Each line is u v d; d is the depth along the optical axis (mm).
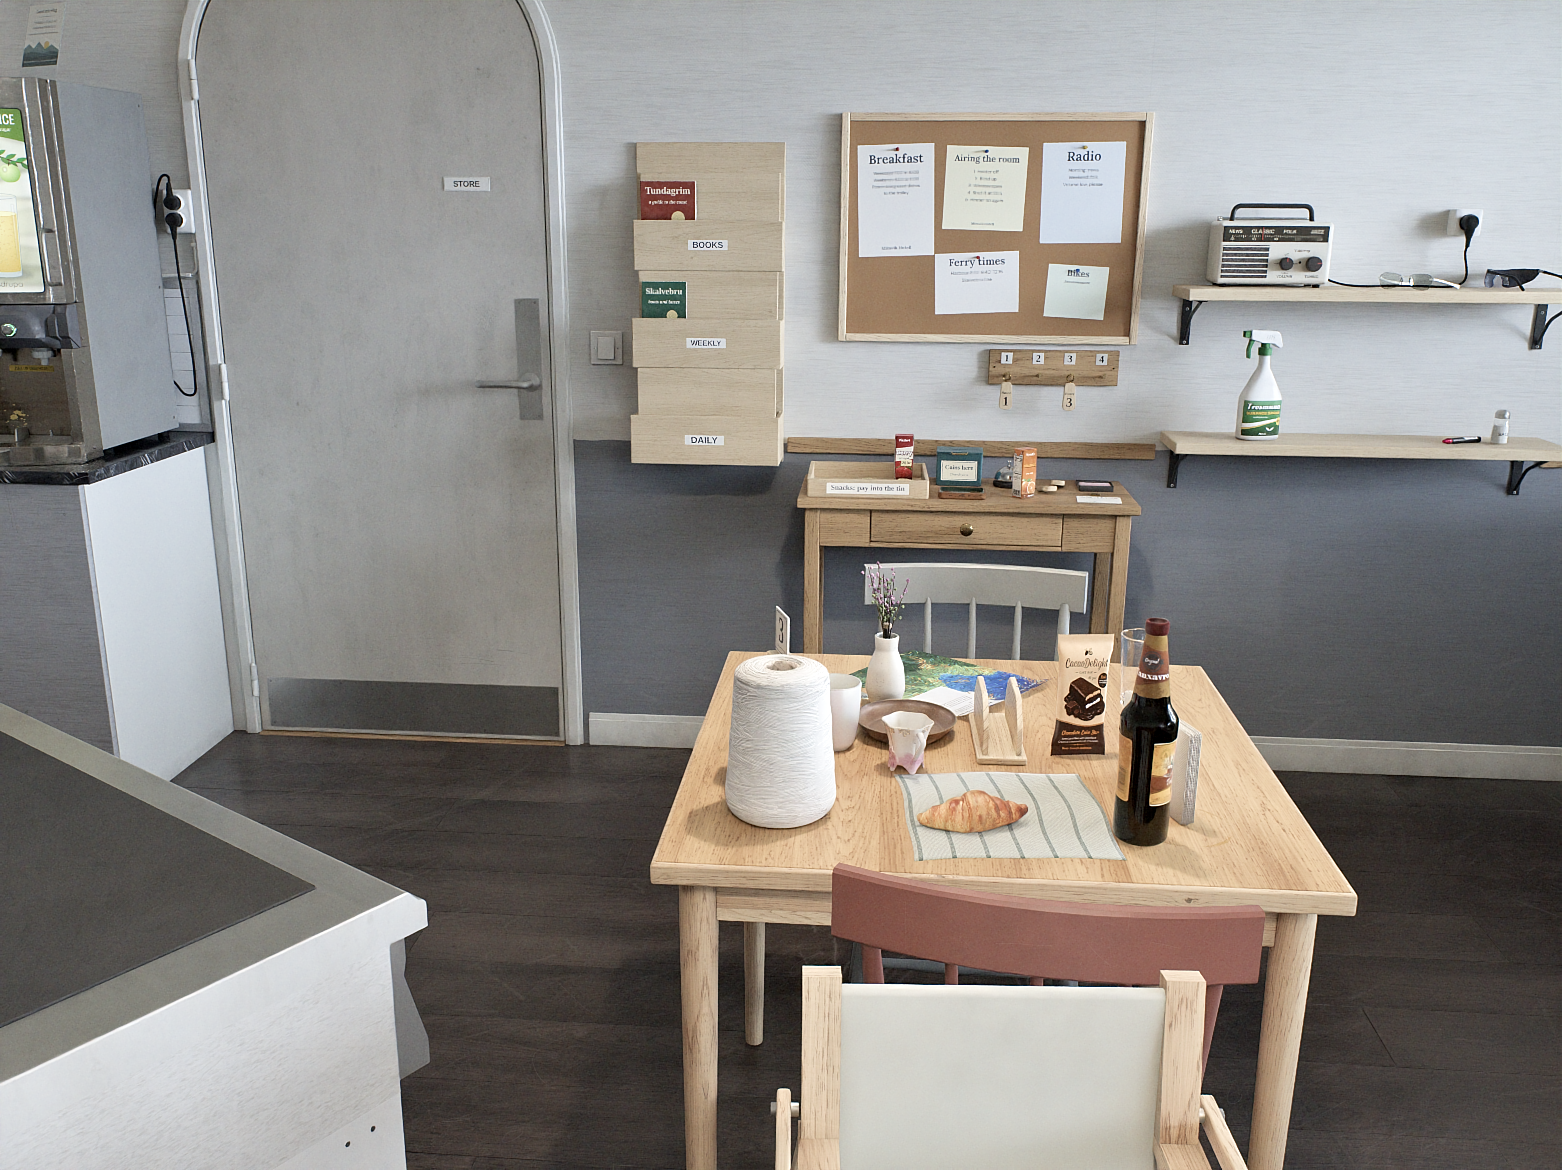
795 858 1587
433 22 3384
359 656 3859
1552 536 3494
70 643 3279
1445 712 3642
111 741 3340
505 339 3581
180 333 3657
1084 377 3475
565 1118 2275
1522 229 3305
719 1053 2453
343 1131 1479
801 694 1617
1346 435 3443
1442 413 3436
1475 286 3349
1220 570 3592
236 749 3823
